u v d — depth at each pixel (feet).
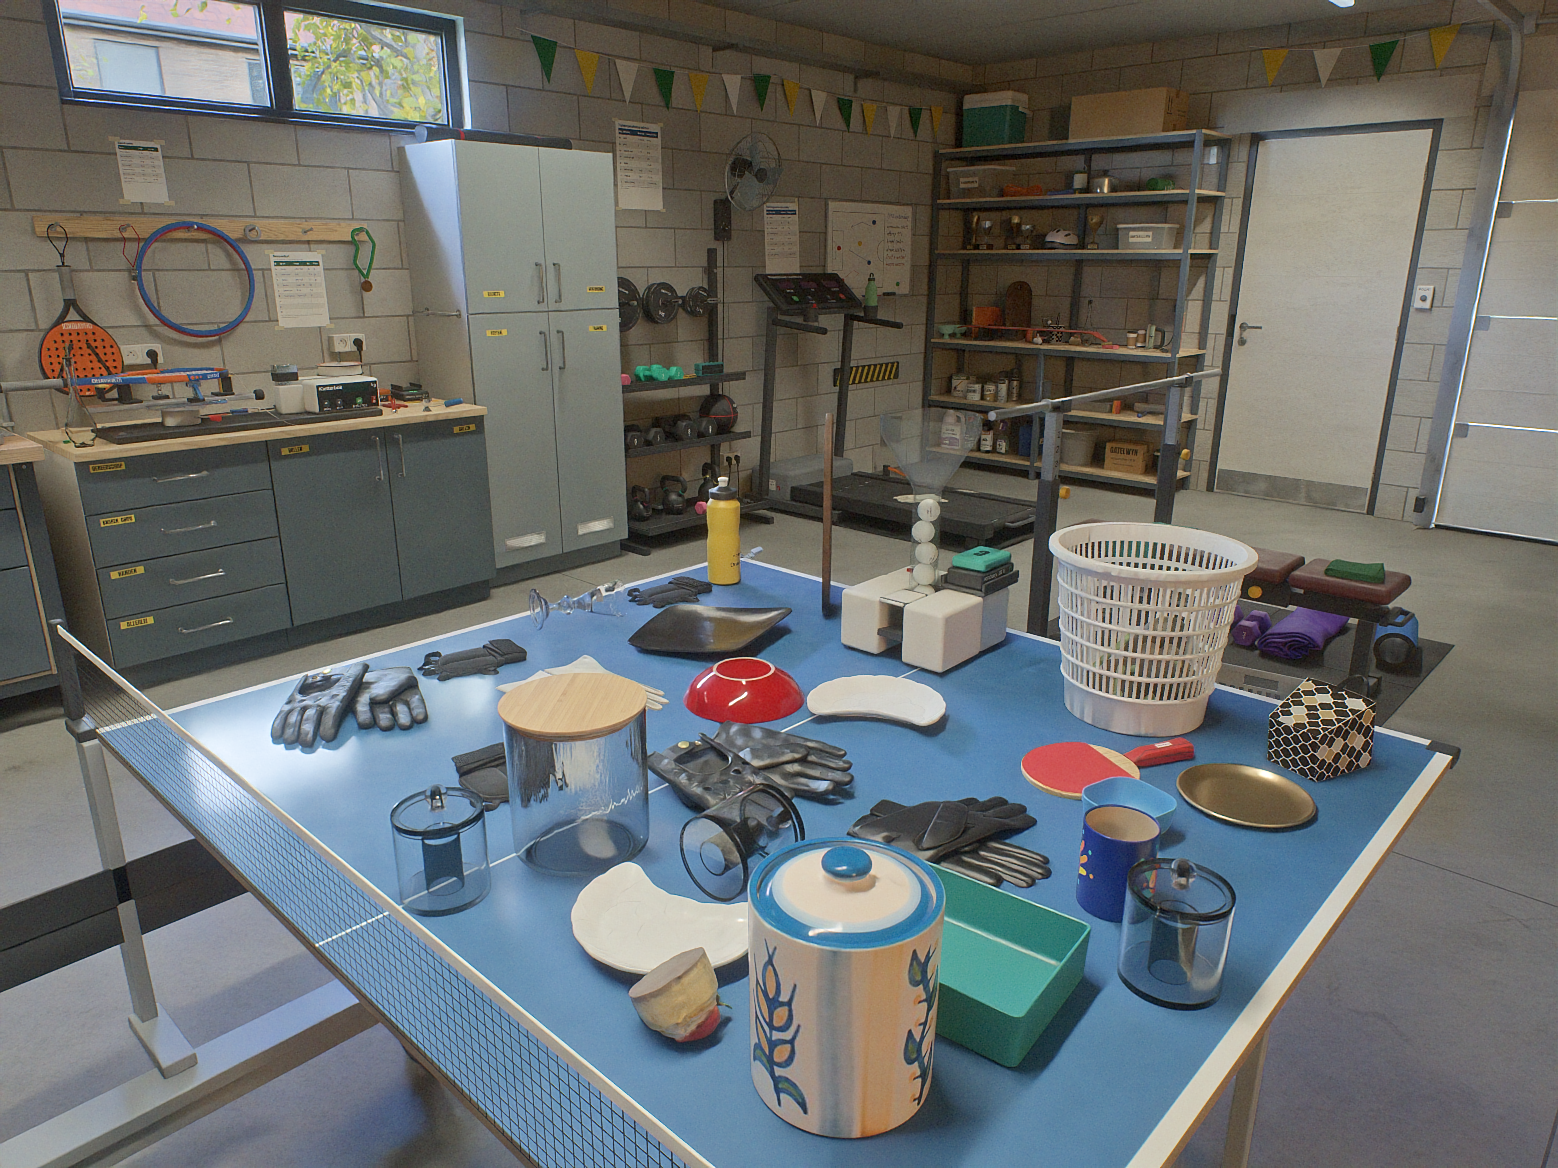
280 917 3.793
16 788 9.773
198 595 12.177
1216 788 4.663
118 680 4.594
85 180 12.128
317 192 14.024
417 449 13.801
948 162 23.905
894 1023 2.713
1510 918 7.883
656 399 19.050
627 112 17.331
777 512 20.391
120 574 11.535
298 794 4.596
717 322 19.442
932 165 23.502
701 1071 3.035
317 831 4.300
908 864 3.024
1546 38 16.895
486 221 14.257
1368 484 20.201
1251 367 21.211
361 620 13.967
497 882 3.951
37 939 5.272
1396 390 19.436
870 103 21.592
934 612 5.832
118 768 10.158
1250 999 3.336
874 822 4.238
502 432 15.116
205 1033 6.692
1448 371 18.685
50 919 5.289
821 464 21.032
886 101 21.938
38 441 11.872
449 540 14.425
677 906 3.722
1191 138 19.574
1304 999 7.017
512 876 3.990
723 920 3.667
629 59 17.149
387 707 5.346
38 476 12.238
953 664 5.972
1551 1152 5.818
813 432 22.412
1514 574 16.493
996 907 3.591
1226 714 5.430
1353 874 4.017
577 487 16.293
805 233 20.984
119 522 11.423
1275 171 20.135
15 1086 6.262
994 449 24.966
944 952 3.538
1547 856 8.703
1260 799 4.568
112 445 11.385
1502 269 17.787
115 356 12.489
